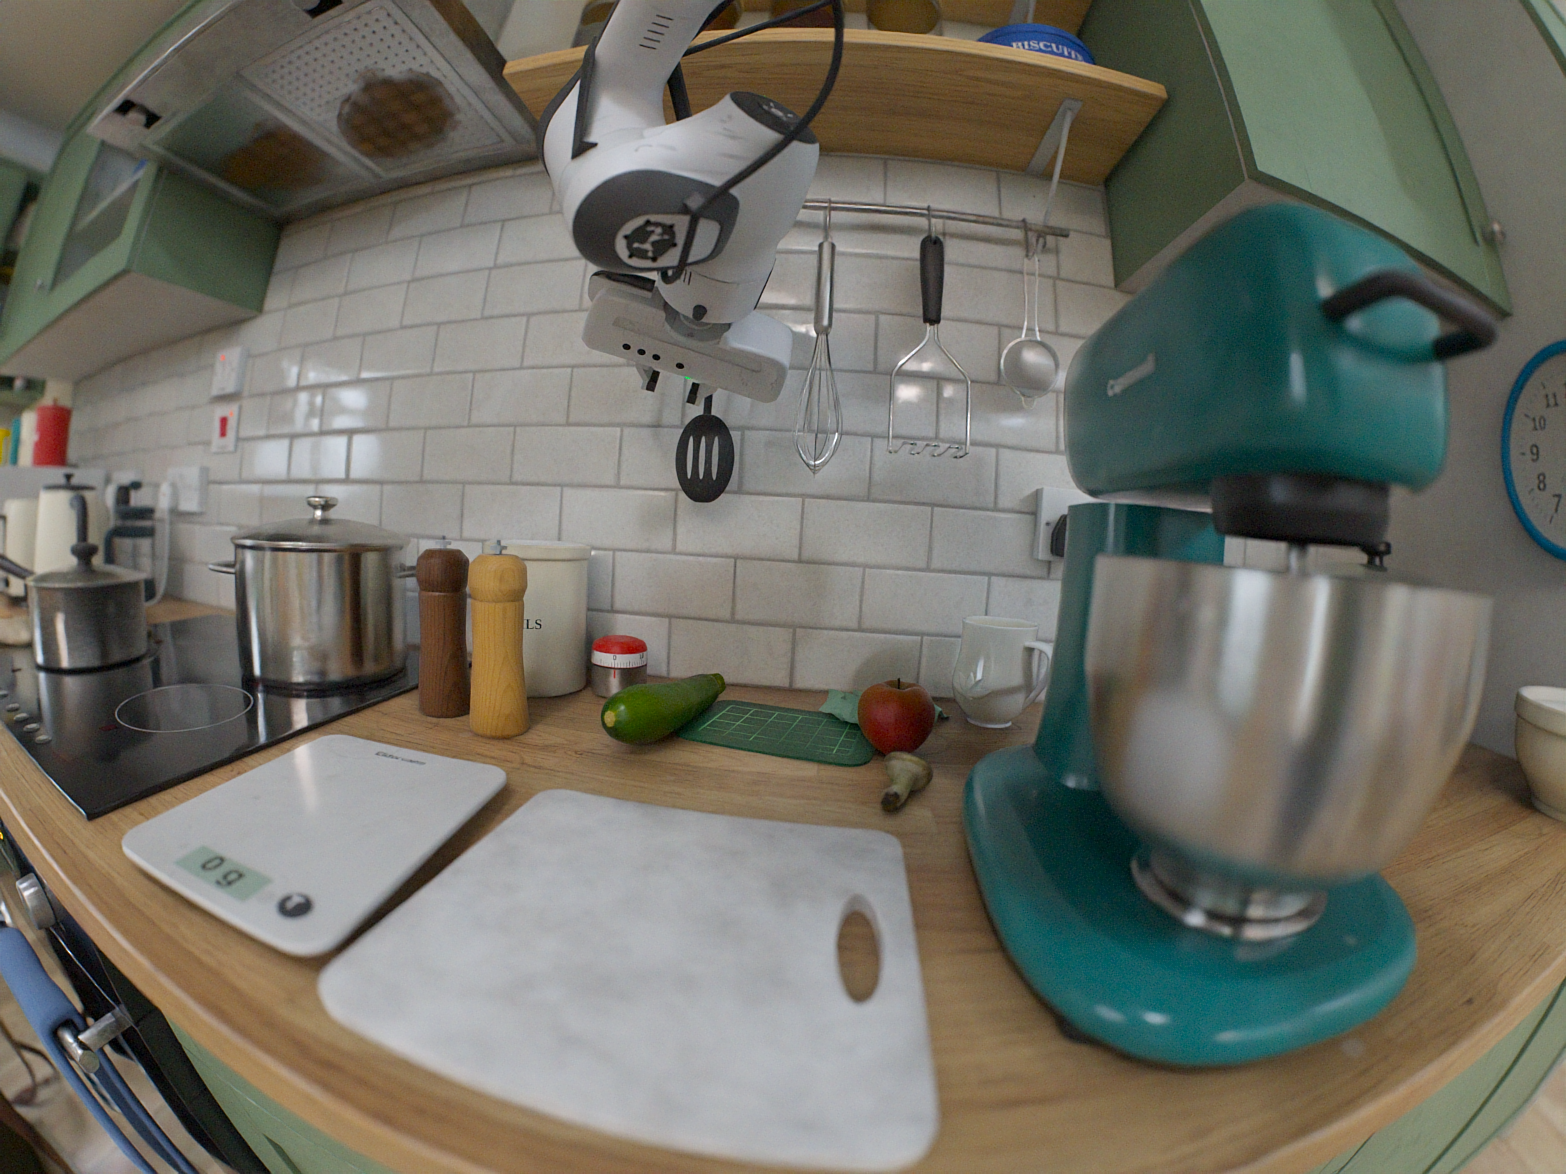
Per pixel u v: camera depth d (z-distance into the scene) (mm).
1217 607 163
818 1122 133
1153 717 186
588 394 705
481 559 458
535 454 714
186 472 747
